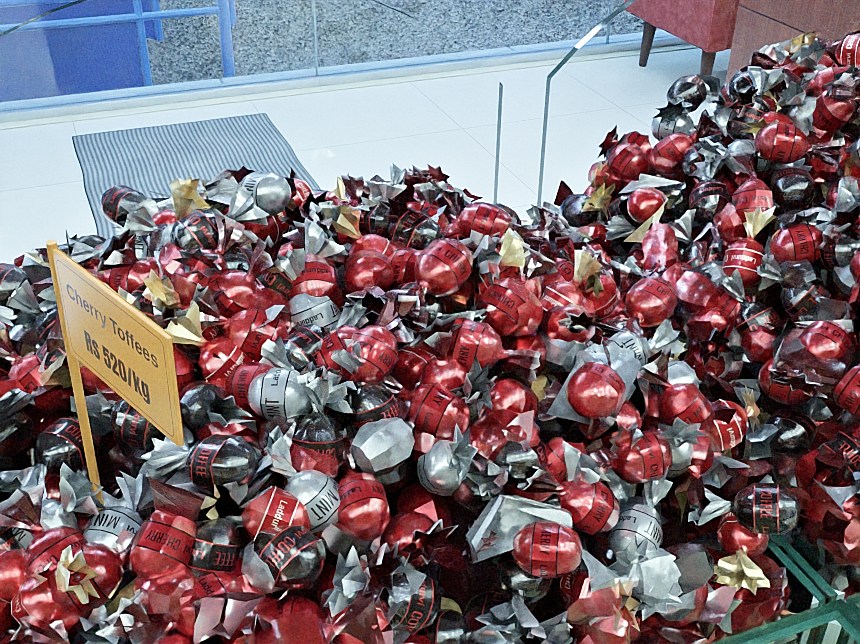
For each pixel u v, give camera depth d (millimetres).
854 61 641
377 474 432
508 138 3348
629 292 539
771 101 642
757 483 480
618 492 495
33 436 495
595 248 606
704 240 590
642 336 515
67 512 415
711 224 589
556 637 446
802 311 550
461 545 498
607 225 653
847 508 493
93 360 365
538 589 438
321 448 425
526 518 444
